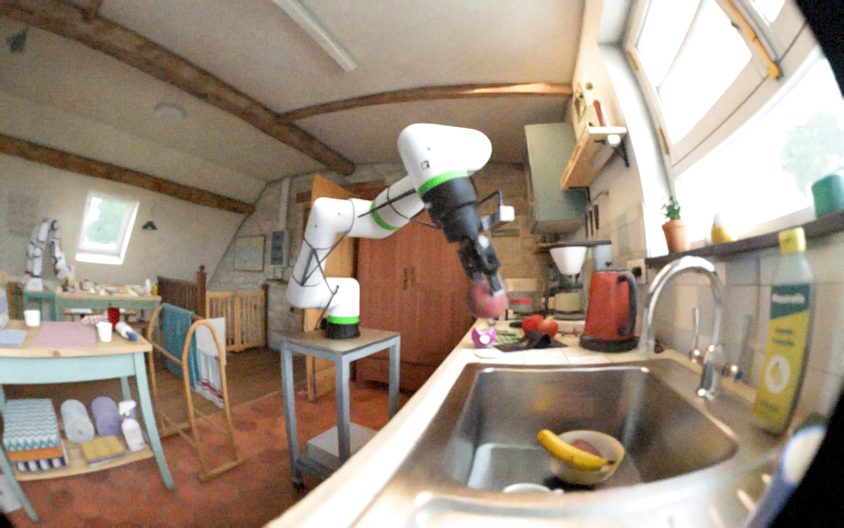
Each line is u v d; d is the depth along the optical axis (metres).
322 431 1.603
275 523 0.130
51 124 1.115
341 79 1.590
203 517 0.612
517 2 0.787
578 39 0.870
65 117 1.223
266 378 2.466
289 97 1.843
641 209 0.656
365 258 2.526
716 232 0.297
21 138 0.850
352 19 1.050
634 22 0.498
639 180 0.663
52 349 0.424
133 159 2.162
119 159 2.018
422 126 0.491
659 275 0.274
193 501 0.684
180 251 3.492
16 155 0.849
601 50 0.705
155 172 2.486
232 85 1.643
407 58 1.324
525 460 0.419
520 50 1.079
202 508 0.664
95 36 0.636
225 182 3.373
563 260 0.875
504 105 1.612
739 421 0.101
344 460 0.848
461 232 0.470
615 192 0.888
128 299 2.119
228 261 4.170
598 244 0.787
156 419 1.239
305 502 0.163
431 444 0.269
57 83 0.844
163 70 1.162
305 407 1.947
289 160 3.163
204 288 2.756
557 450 0.328
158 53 1.064
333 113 2.072
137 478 0.650
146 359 2.221
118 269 2.743
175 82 1.320
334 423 1.734
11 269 1.177
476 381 0.478
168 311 1.221
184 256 3.608
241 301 3.924
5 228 0.985
